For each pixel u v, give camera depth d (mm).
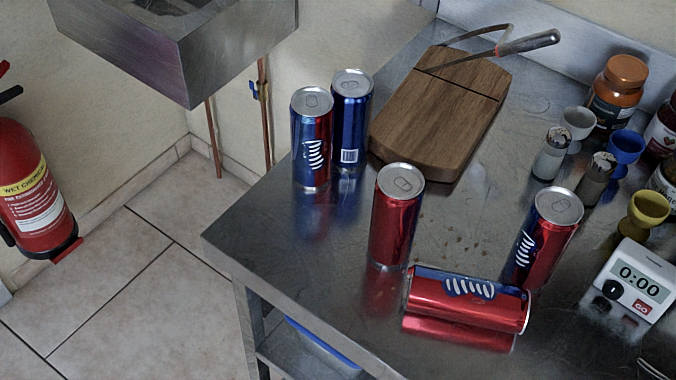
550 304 806
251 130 1848
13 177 1371
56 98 1578
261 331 1130
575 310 802
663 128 926
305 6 1378
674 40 941
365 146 904
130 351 1698
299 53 1492
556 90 1054
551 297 812
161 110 1928
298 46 1478
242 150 1957
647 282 766
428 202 900
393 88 1043
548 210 720
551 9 1021
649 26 951
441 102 980
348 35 1354
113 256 1877
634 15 954
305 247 846
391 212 736
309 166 865
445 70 1026
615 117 962
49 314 1756
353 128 860
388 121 951
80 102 1648
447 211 891
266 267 824
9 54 1410
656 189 885
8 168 1348
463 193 912
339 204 892
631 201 841
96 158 1799
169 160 2072
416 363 751
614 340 778
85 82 1629
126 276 1838
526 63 1094
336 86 833
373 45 1328
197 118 2004
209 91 1277
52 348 1695
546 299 810
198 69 1215
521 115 1015
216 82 1282
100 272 1843
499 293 746
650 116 1024
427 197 905
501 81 1015
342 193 904
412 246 824
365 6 1272
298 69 1533
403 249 798
